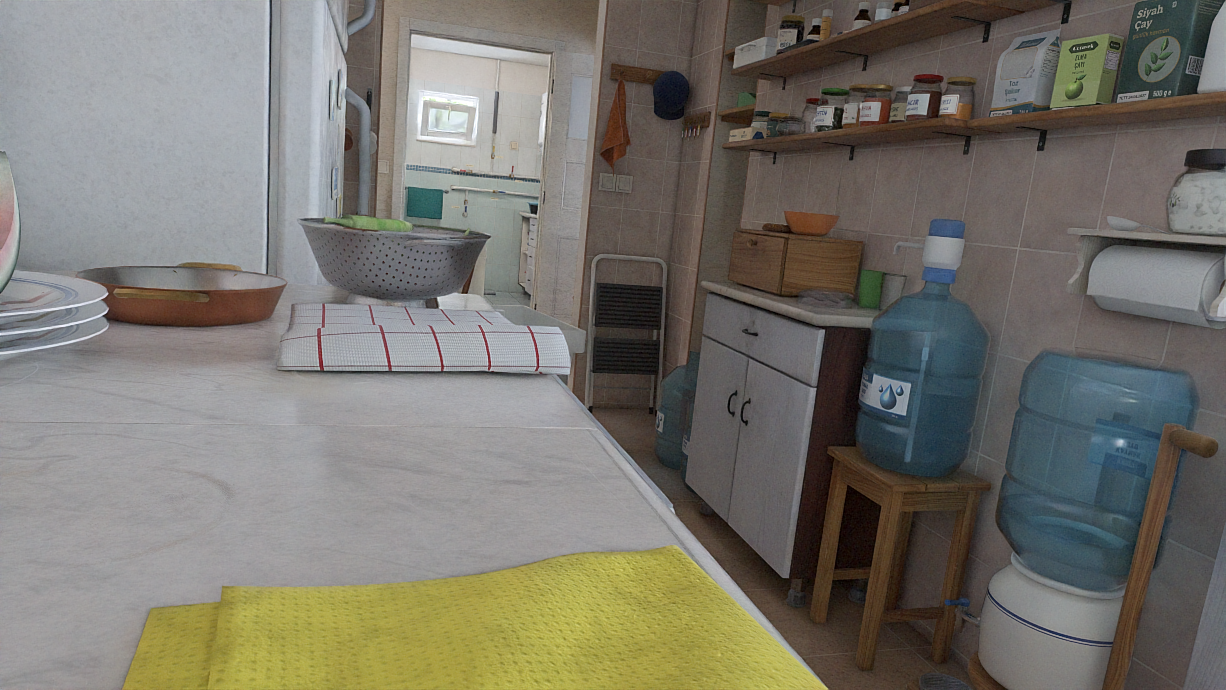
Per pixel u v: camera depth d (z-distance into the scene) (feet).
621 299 12.788
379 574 0.925
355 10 11.073
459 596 0.862
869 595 6.091
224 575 0.889
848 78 8.225
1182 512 4.661
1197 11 4.403
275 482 1.170
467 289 12.168
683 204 12.613
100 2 3.242
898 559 6.918
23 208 3.317
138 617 0.791
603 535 1.095
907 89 6.826
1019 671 4.612
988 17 6.164
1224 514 4.431
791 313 6.777
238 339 2.132
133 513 1.022
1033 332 5.773
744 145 9.295
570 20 17.411
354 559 0.956
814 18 8.933
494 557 0.997
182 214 3.484
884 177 7.567
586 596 0.875
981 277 6.294
